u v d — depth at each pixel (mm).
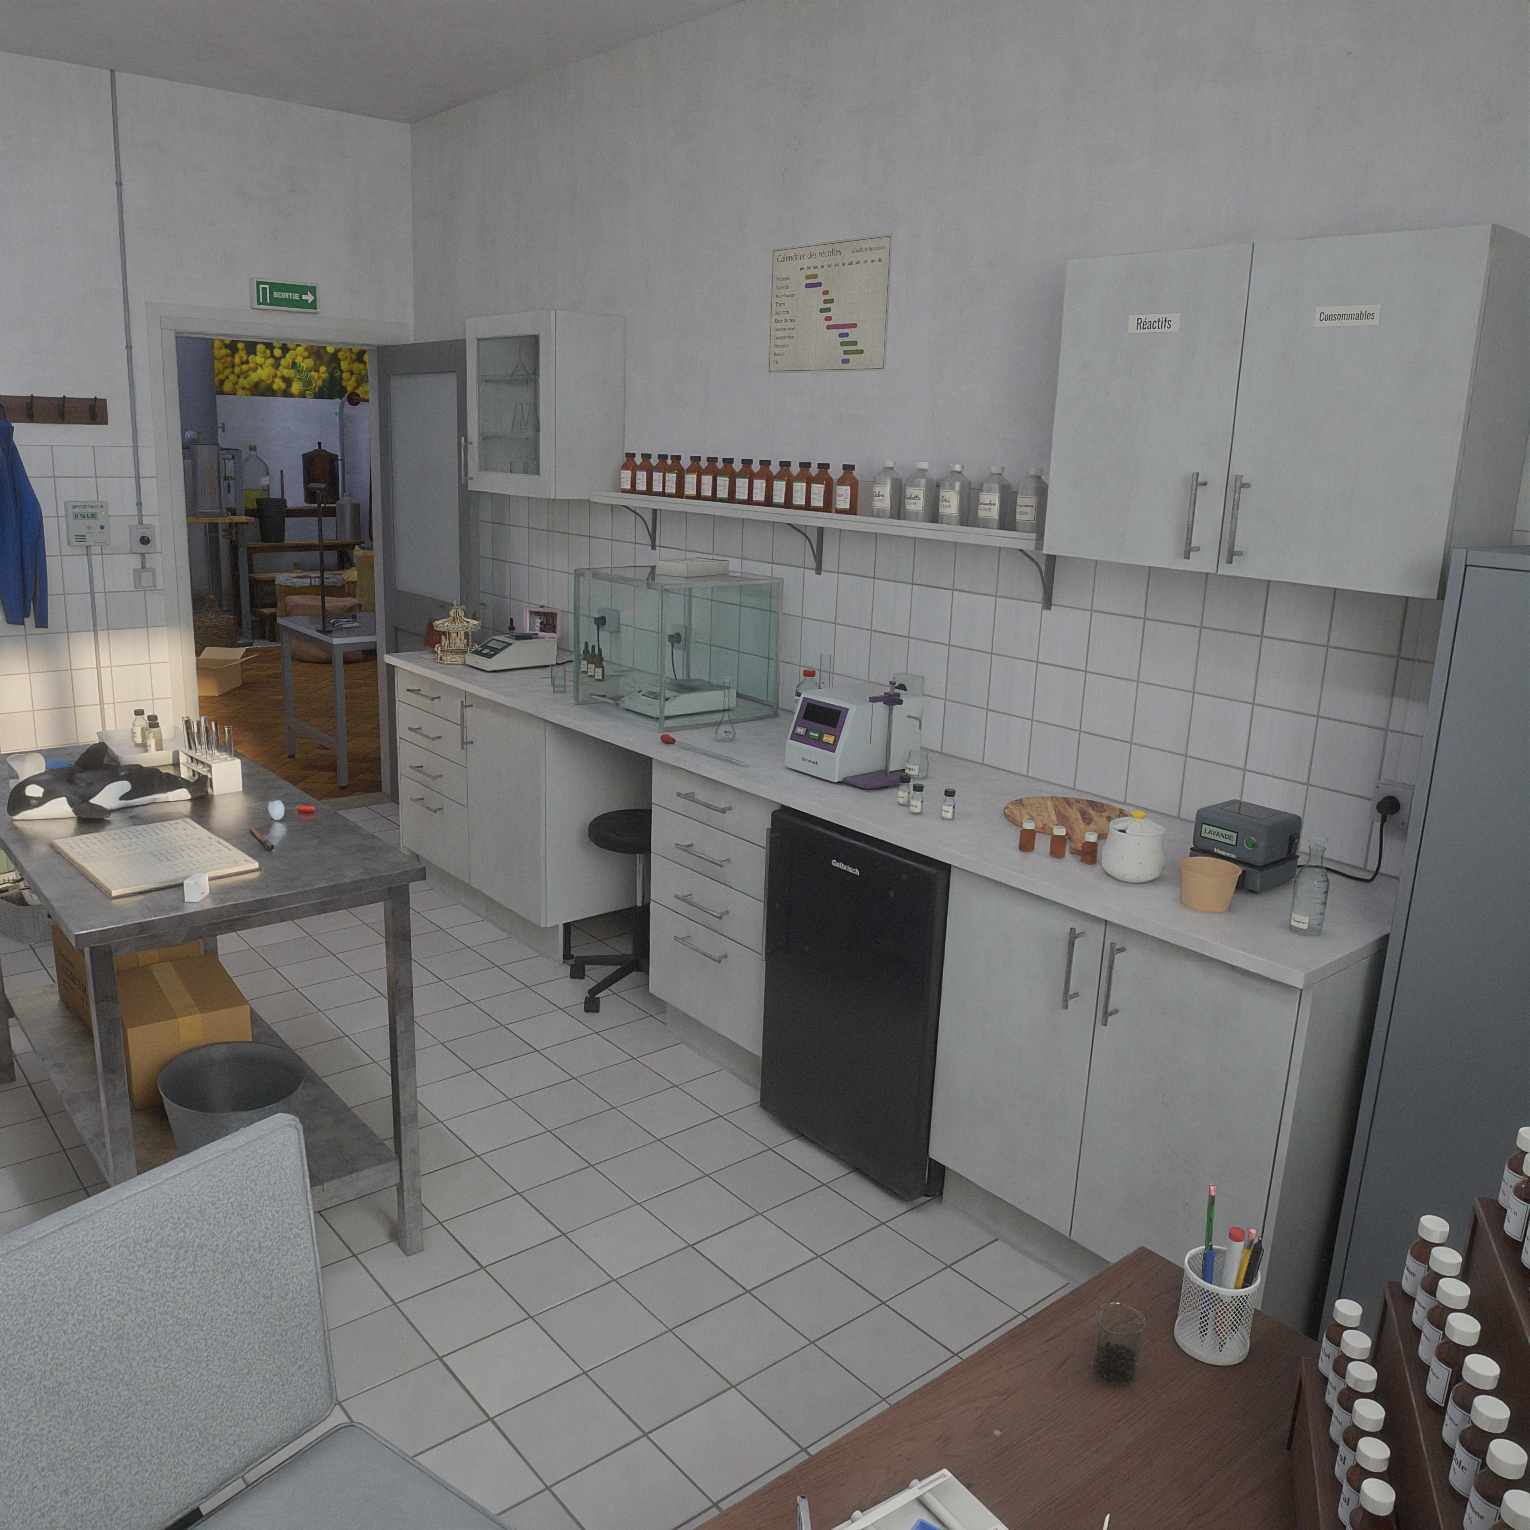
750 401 3951
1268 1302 2302
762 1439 2246
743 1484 2145
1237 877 2362
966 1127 2799
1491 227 2036
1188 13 2693
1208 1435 1287
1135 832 2480
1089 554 2718
